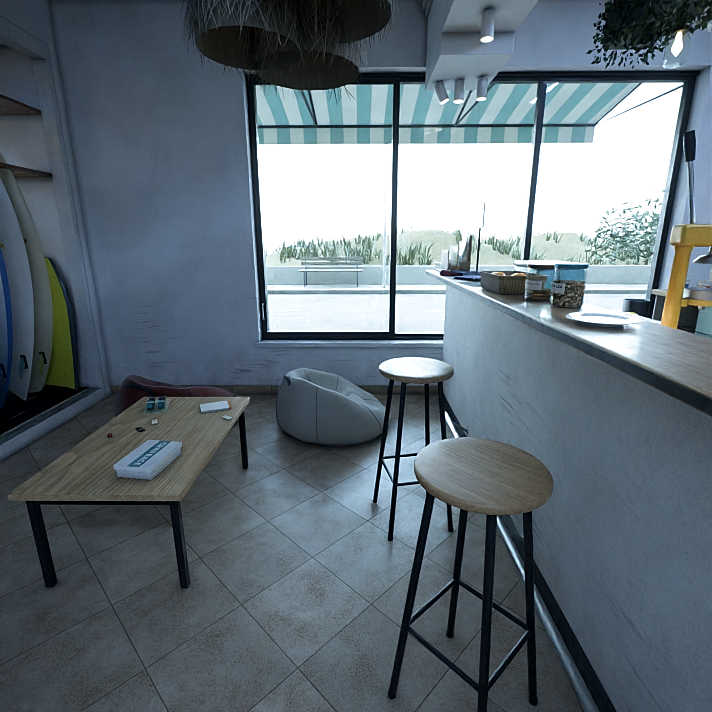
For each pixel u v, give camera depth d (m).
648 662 0.963
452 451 1.086
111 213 3.240
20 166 3.081
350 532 1.887
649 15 1.891
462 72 2.678
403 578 1.629
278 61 1.829
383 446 1.996
